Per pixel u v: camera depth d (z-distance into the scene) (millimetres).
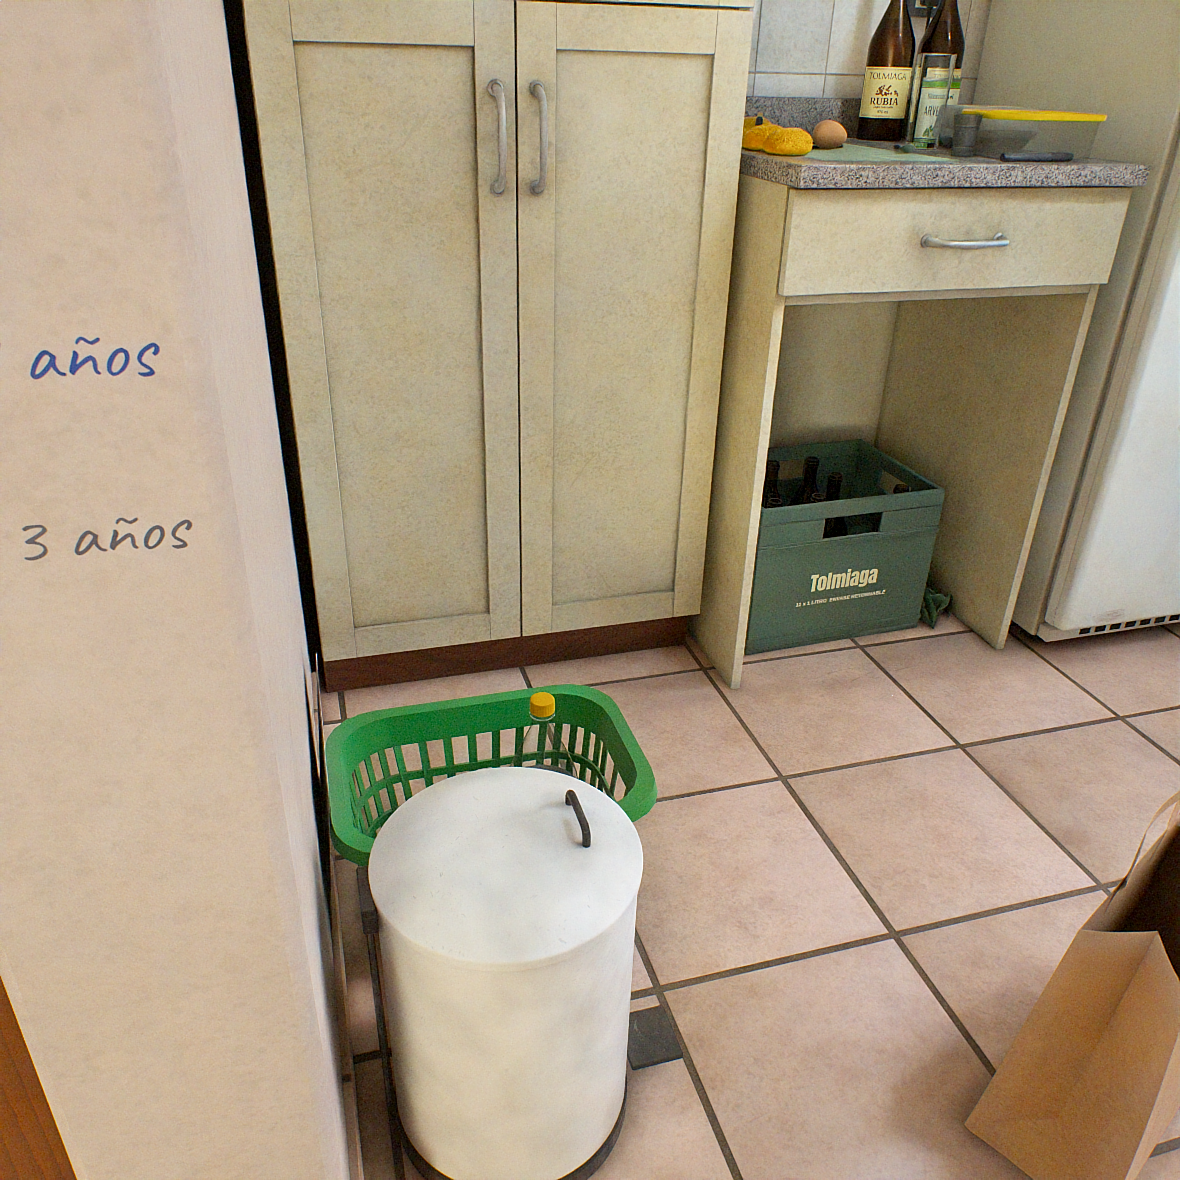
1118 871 1422
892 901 1360
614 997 918
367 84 1299
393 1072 1112
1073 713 1773
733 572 1742
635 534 1739
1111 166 1491
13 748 525
